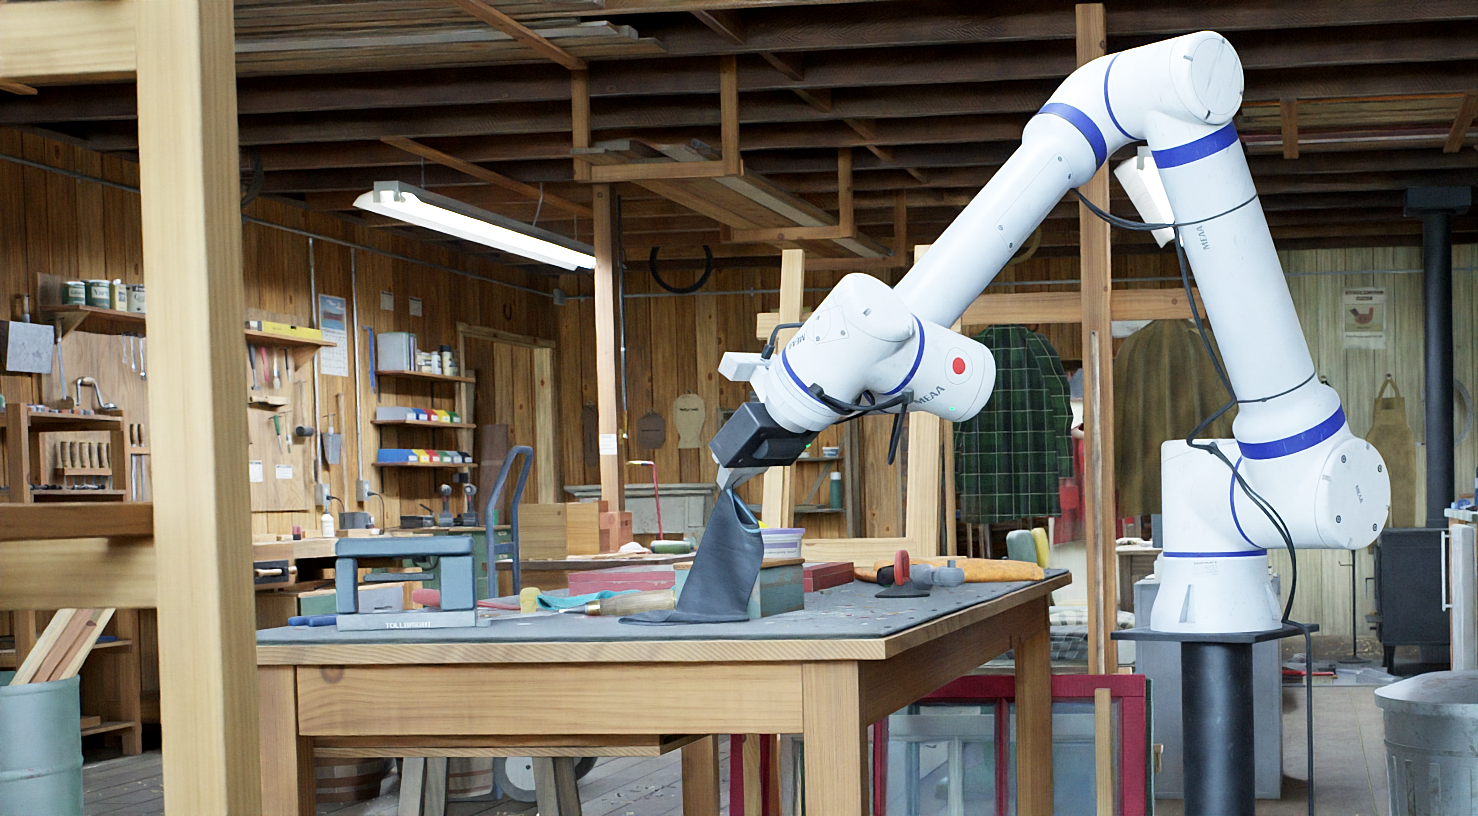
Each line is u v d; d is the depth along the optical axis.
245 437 1.074
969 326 13.106
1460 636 7.684
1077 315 6.239
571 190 9.901
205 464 1.043
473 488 11.232
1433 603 9.905
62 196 8.070
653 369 13.367
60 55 1.052
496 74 7.399
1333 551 12.876
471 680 2.113
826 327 2.094
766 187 7.972
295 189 9.433
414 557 9.824
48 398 7.934
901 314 2.123
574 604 2.505
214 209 1.047
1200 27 6.478
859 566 3.394
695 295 13.311
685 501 13.330
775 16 6.644
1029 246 12.103
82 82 6.959
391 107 8.088
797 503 13.287
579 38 6.442
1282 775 6.597
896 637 2.068
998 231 2.408
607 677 2.095
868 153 9.097
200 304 1.039
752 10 6.653
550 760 3.275
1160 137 2.477
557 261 10.208
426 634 2.107
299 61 6.691
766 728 2.077
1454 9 6.379
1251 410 2.622
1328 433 2.611
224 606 1.051
